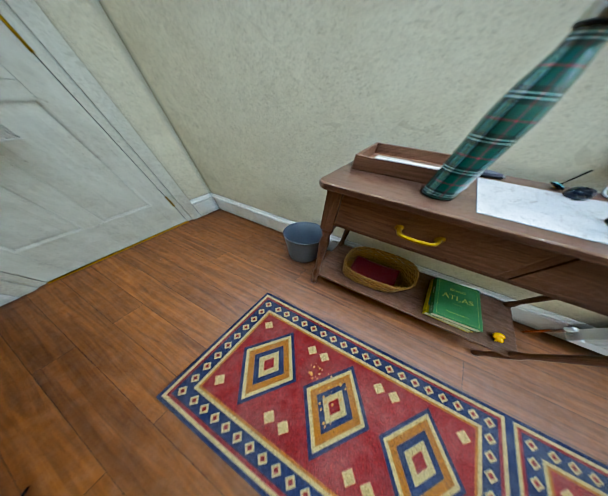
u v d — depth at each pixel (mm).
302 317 885
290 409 637
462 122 445
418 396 684
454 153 286
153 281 992
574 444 615
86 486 500
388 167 403
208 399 644
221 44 552
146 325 821
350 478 533
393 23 374
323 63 477
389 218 394
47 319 816
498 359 799
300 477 529
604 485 550
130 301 900
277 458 553
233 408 630
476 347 831
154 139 954
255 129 745
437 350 812
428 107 452
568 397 711
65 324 805
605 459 593
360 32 405
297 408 640
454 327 730
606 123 353
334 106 546
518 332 895
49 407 610
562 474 562
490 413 659
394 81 443
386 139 552
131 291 940
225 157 983
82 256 1002
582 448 609
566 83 189
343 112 547
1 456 530
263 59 533
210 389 665
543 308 803
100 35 659
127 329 804
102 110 754
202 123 857
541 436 622
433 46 374
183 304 904
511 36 326
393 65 422
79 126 740
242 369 715
